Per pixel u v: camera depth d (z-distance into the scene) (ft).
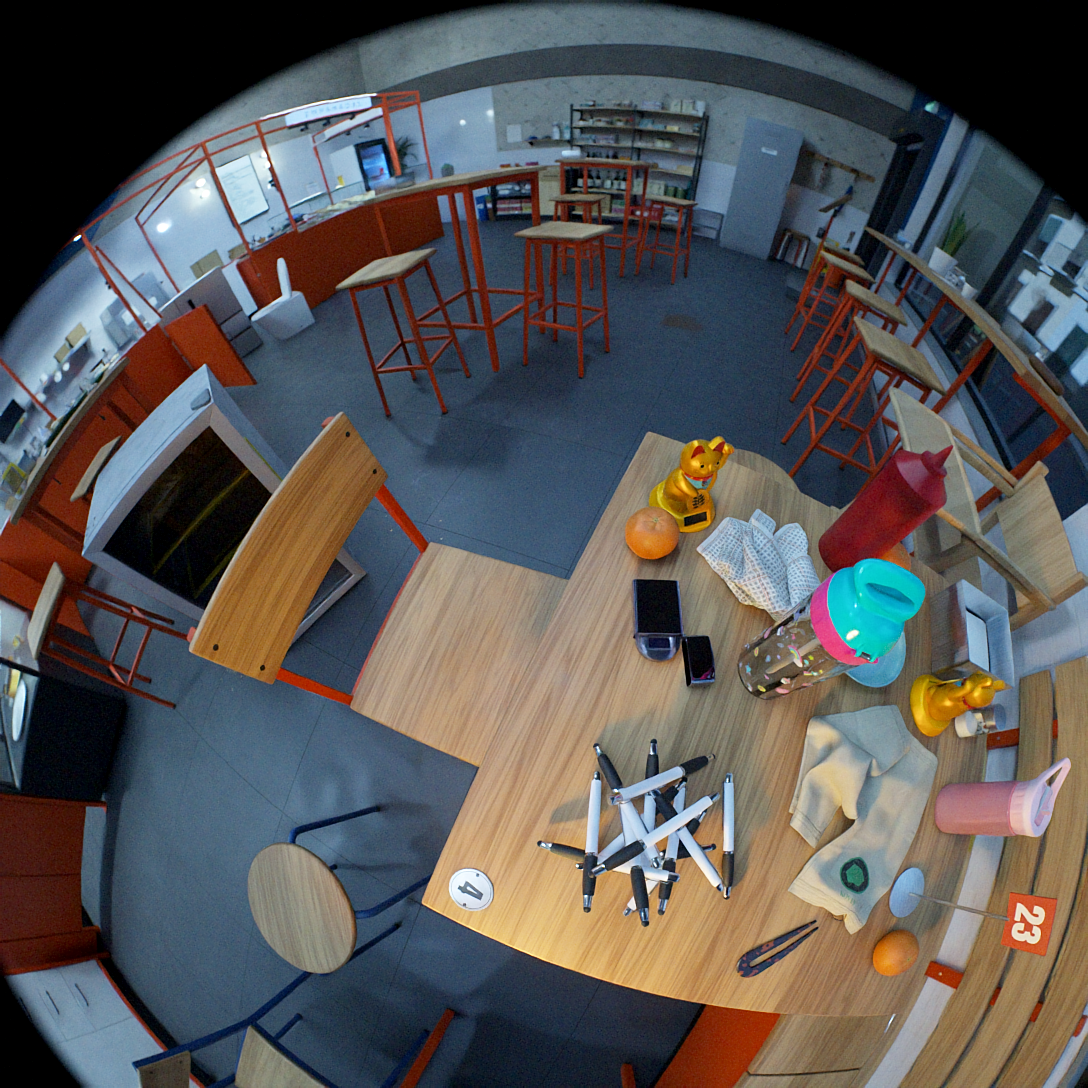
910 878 1.063
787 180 5.054
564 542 4.262
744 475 1.619
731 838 1.129
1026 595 1.575
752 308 6.674
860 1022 1.522
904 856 1.104
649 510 1.336
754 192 6.085
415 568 2.470
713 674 1.263
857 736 1.244
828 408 5.368
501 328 5.861
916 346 3.955
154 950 2.303
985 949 1.182
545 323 4.454
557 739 1.260
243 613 1.269
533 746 1.251
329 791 3.392
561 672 1.326
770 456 4.818
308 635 3.897
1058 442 1.389
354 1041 2.452
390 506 2.055
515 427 4.850
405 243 8.236
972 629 1.319
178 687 3.636
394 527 4.328
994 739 2.054
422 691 2.221
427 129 4.997
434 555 2.497
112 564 1.404
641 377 5.294
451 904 1.082
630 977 1.014
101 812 2.864
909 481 0.904
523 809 1.190
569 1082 2.460
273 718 3.591
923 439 1.769
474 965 2.925
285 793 3.349
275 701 3.651
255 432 2.575
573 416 4.930
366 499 1.794
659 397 5.128
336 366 5.697
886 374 4.895
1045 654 1.719
